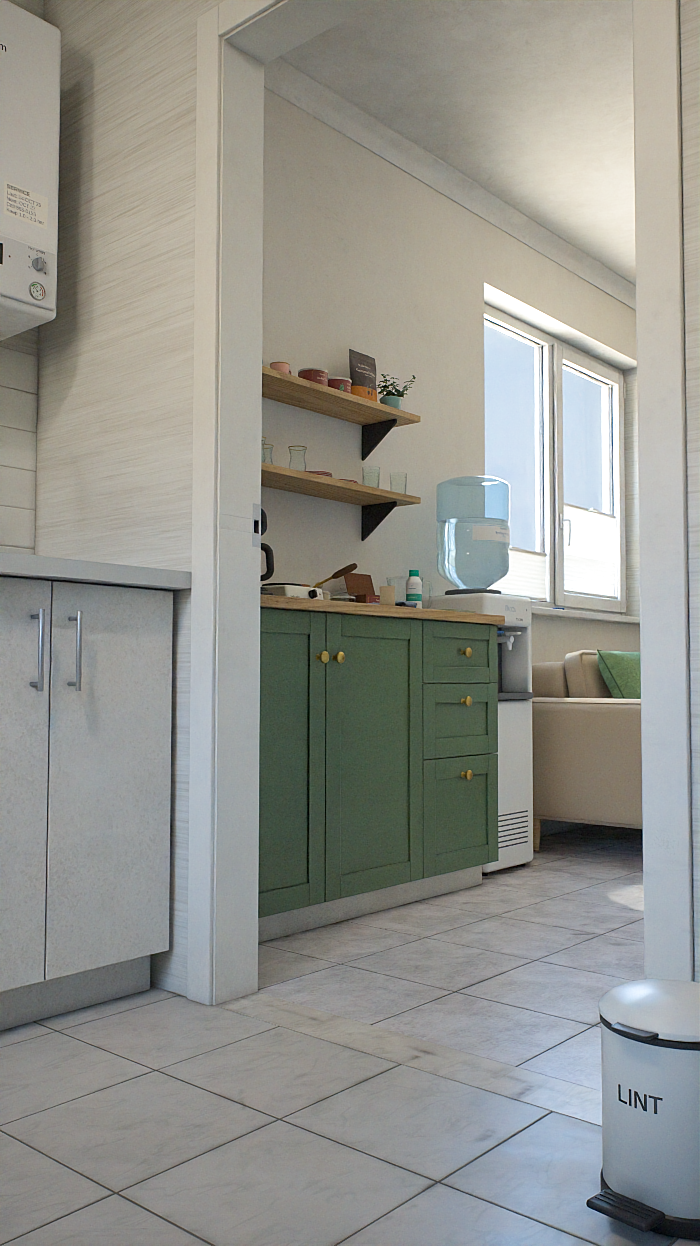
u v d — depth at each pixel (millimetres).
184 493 2252
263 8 2134
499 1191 1351
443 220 4057
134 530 2364
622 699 3795
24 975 1934
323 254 3515
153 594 2192
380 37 3185
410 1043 1901
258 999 2160
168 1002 2139
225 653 2174
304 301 3435
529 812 3699
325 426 3494
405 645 3026
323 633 2749
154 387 2337
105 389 2461
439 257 4028
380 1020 2031
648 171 1552
